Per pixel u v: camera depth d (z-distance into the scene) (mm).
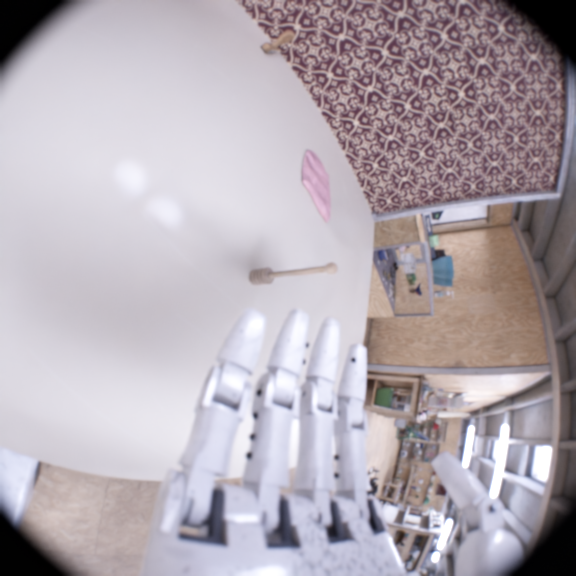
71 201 110
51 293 99
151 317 165
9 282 73
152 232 168
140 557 397
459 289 2467
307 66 382
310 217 388
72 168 106
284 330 90
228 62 233
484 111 309
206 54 199
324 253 421
